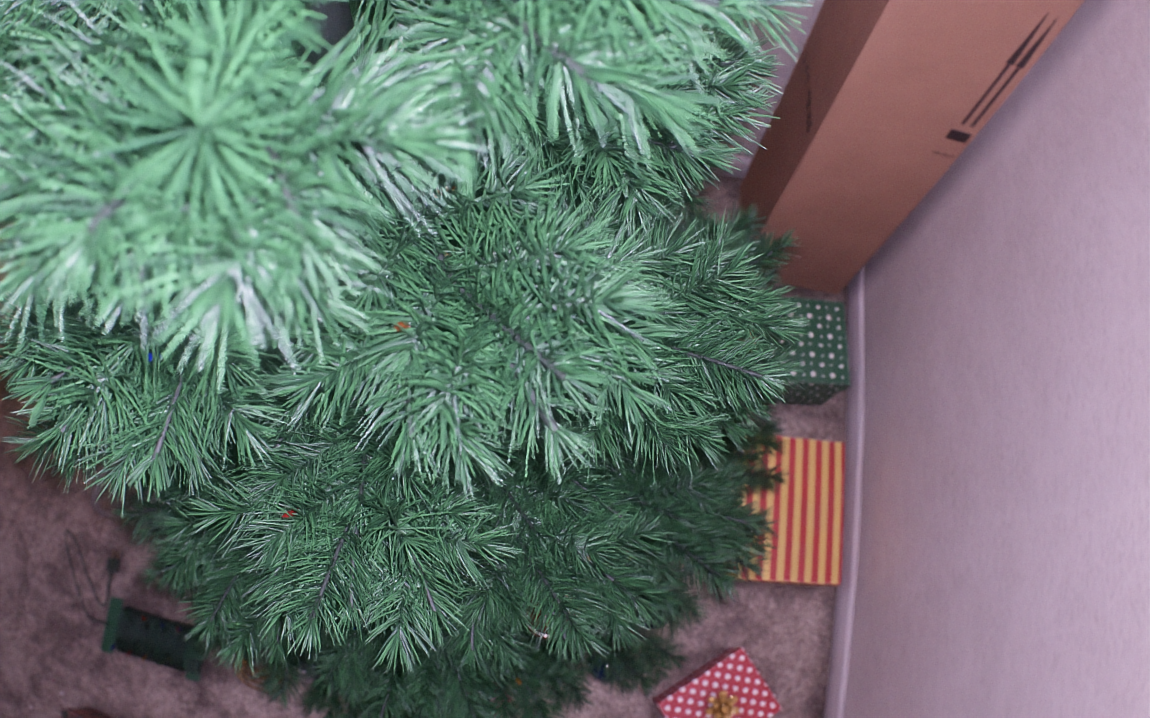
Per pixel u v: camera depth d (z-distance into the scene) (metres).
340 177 0.237
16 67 0.259
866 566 1.393
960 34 0.909
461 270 0.402
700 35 0.248
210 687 1.368
